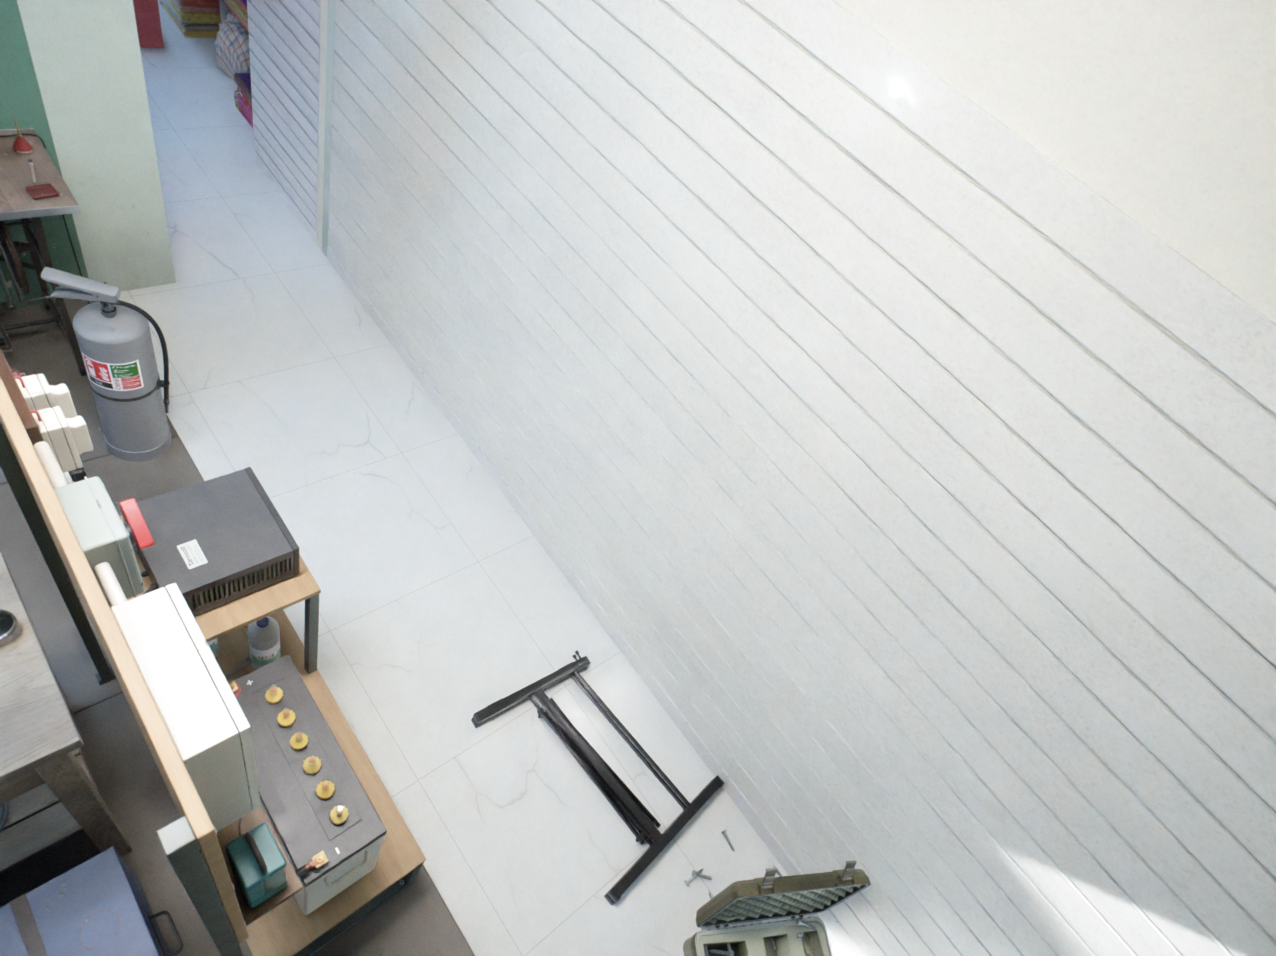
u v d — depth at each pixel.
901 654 1.928
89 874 1.669
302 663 2.260
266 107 3.711
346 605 2.700
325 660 2.556
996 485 1.588
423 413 3.366
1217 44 1.117
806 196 1.689
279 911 1.873
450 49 2.467
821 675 2.170
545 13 2.095
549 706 2.650
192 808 0.823
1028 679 1.685
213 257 3.532
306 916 1.885
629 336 2.291
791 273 1.787
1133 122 1.222
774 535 2.120
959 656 1.800
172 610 1.055
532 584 3.005
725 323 2.000
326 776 1.744
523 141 2.351
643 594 2.705
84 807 1.707
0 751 1.413
